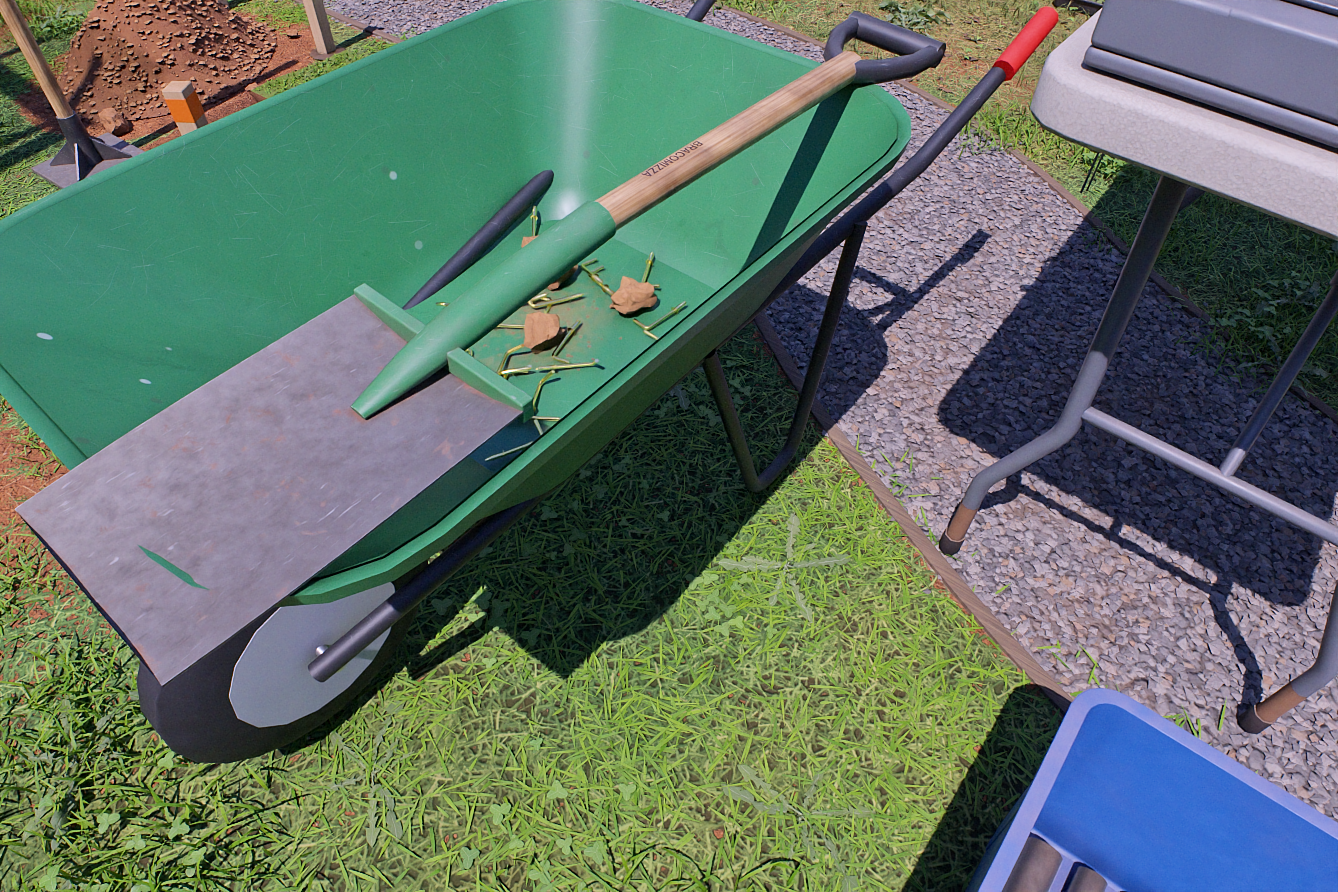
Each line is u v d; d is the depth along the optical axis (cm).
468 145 105.7
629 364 62.1
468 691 103.6
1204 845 76.8
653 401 87.5
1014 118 204.3
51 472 126.1
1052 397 139.9
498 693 103.7
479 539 86.5
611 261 108.4
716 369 96.3
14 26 158.7
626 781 96.5
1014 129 202.2
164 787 95.0
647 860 91.1
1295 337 151.9
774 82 97.6
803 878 90.0
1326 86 49.1
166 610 46.7
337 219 95.1
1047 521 123.1
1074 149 191.9
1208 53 52.2
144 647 44.9
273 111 87.5
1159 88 55.5
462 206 106.8
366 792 95.4
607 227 67.1
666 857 91.4
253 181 87.4
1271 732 101.5
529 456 55.0
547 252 63.9
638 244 110.3
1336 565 118.0
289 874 89.0
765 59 97.6
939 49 94.5
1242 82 51.9
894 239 170.4
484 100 106.1
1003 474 102.4
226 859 89.9
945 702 103.4
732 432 107.7
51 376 62.5
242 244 87.9
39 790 93.3
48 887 82.6
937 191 181.8
